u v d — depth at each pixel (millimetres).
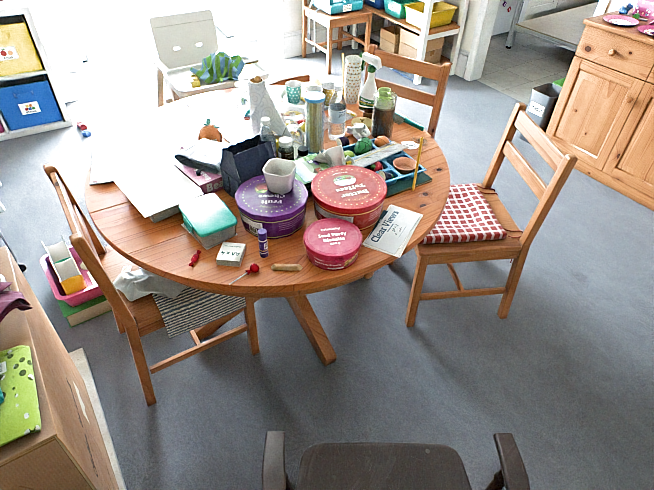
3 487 978
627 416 1837
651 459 1718
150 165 1581
